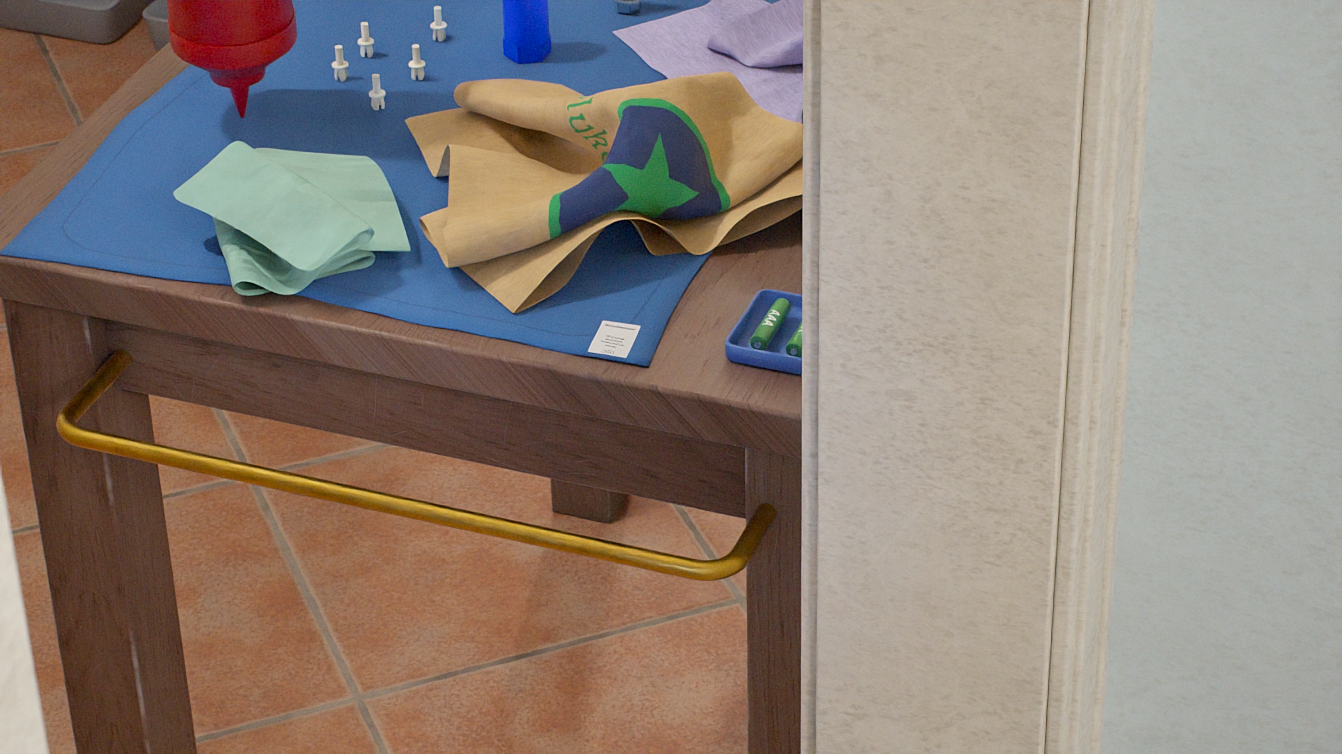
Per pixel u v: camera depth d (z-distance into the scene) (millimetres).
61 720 2715
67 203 1940
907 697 1599
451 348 1799
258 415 1937
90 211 1931
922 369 1486
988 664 1568
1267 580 1553
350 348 1826
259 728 2700
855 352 1495
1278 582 1551
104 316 1884
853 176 1442
